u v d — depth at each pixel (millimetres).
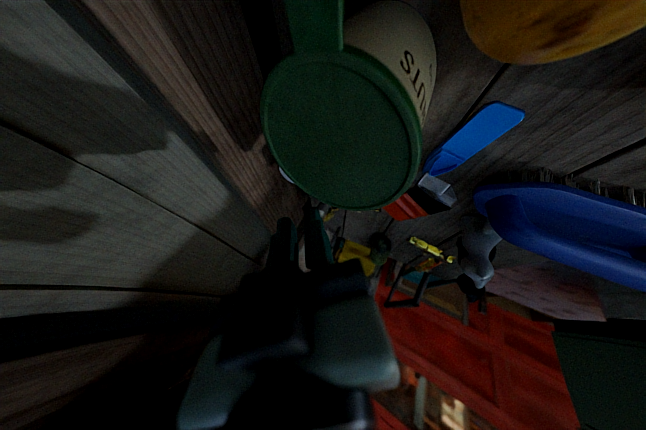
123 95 196
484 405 1712
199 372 83
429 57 146
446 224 328
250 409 63
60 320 225
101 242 223
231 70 209
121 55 152
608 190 202
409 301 679
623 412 336
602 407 352
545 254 191
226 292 479
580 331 398
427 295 1848
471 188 249
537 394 1763
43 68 166
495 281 504
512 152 200
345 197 200
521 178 217
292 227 179
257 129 271
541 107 168
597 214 190
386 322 2020
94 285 239
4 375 164
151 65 156
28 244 190
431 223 343
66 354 185
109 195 209
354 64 95
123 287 264
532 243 186
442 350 1889
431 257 450
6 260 187
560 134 178
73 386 203
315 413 59
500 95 170
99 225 214
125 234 235
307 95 122
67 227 199
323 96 117
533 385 1786
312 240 132
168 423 282
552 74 154
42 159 173
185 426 75
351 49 95
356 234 540
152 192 246
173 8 160
